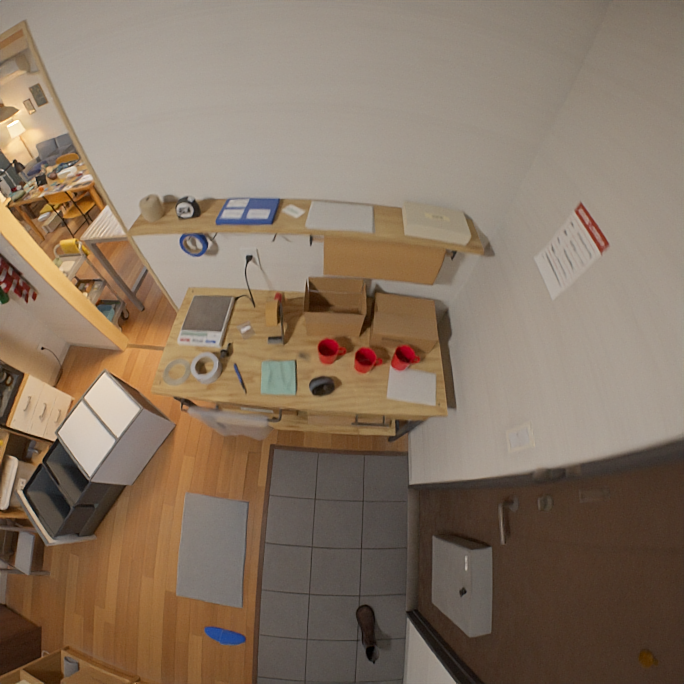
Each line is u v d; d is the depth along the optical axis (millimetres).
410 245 845
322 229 760
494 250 896
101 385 1388
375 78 505
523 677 421
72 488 1177
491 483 780
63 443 1179
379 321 1079
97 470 1151
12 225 846
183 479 1556
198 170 726
